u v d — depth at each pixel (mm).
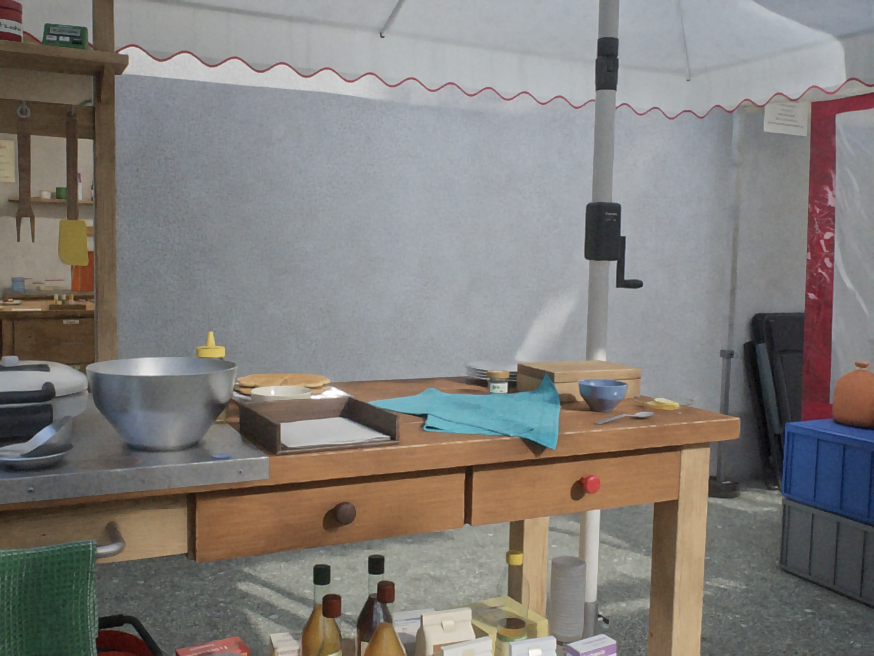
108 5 1622
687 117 4320
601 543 3579
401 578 3144
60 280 6188
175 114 3252
